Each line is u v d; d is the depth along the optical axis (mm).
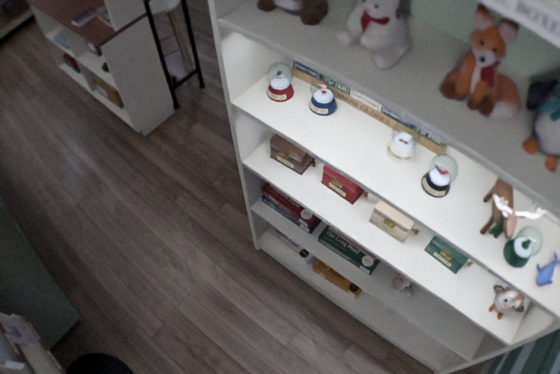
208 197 2319
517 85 791
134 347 1827
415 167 1046
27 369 955
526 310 1080
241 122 1310
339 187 1330
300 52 851
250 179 1592
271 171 1432
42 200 2343
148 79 2325
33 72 3144
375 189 1012
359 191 1321
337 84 1156
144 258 2111
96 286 2015
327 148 1090
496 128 718
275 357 1800
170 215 2259
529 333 932
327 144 1098
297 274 2021
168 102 2592
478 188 1000
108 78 2284
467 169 1036
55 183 2417
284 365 1775
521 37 750
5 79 3144
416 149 1080
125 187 2378
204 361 1792
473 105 733
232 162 2452
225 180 2381
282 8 922
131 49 2081
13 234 1837
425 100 762
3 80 3140
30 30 3617
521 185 646
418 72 810
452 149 1076
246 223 2217
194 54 2572
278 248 1998
